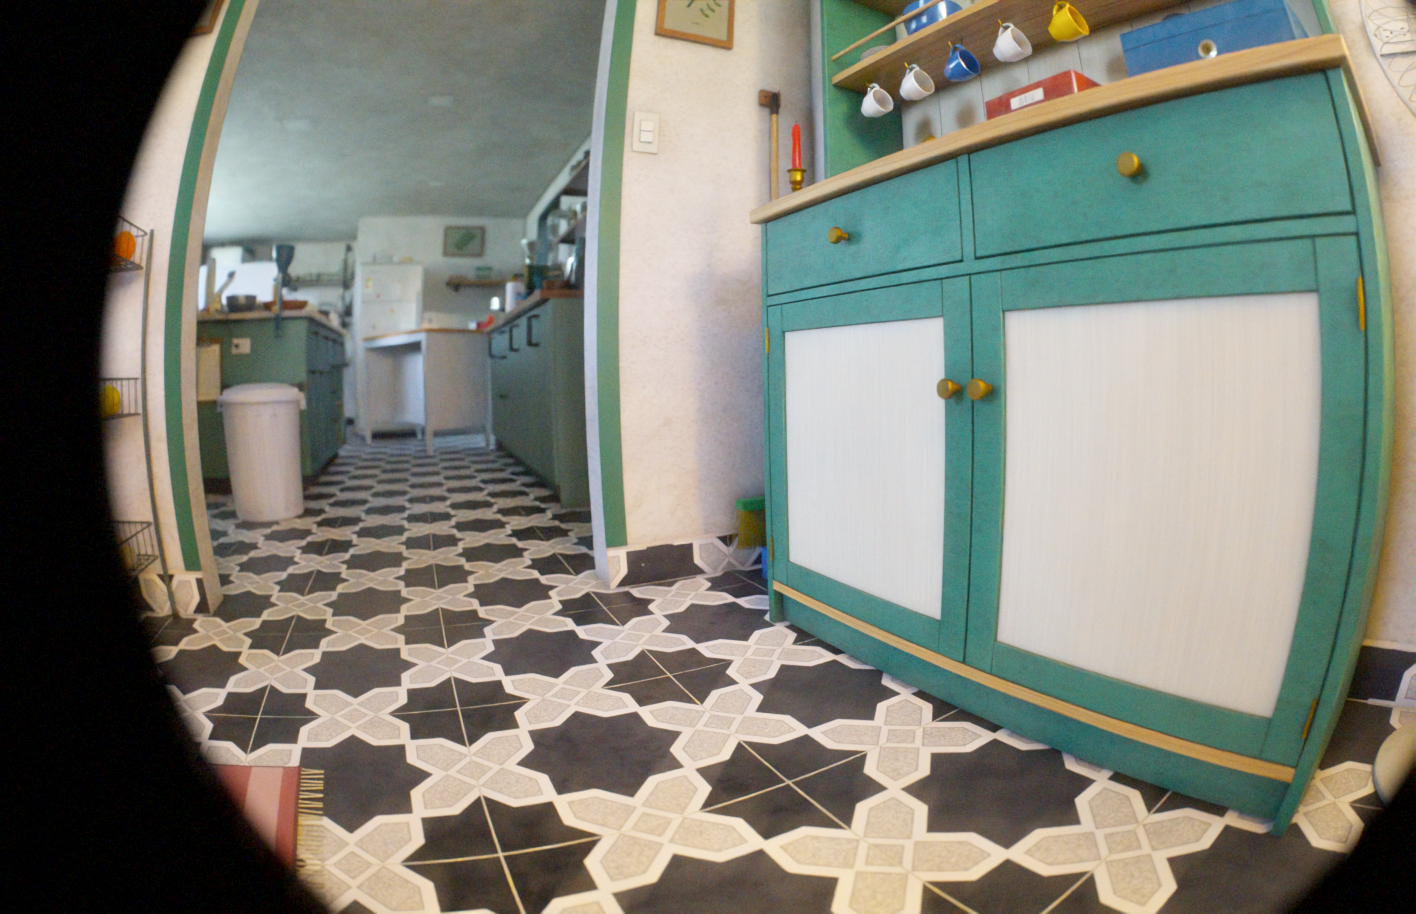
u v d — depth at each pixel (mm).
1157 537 666
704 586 1630
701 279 1730
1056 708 764
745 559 1806
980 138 838
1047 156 771
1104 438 732
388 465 3462
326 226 5330
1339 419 472
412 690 894
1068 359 775
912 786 743
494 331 4235
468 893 446
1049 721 798
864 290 1109
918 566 1011
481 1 2195
